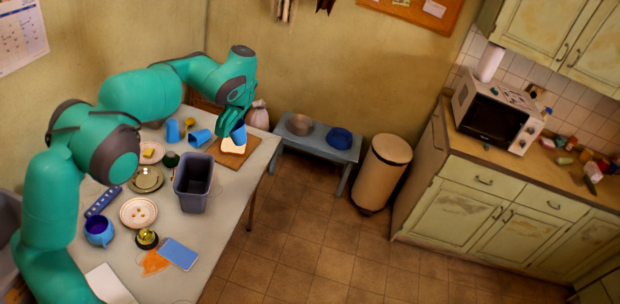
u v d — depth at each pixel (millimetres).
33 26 925
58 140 528
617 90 1442
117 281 926
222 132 1003
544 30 1408
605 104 1779
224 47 2333
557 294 2073
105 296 877
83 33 1175
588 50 1384
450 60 1969
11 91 924
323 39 2118
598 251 1786
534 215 1758
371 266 2056
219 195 1312
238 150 1489
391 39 2000
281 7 2003
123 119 566
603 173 1817
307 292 1839
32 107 1034
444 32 1870
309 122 2342
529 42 1469
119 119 559
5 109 921
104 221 1073
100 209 1100
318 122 2431
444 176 1770
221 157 1451
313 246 2094
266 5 2072
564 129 1974
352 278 1964
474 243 2021
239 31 2230
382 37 2008
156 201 1218
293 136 2251
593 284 1850
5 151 963
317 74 2280
